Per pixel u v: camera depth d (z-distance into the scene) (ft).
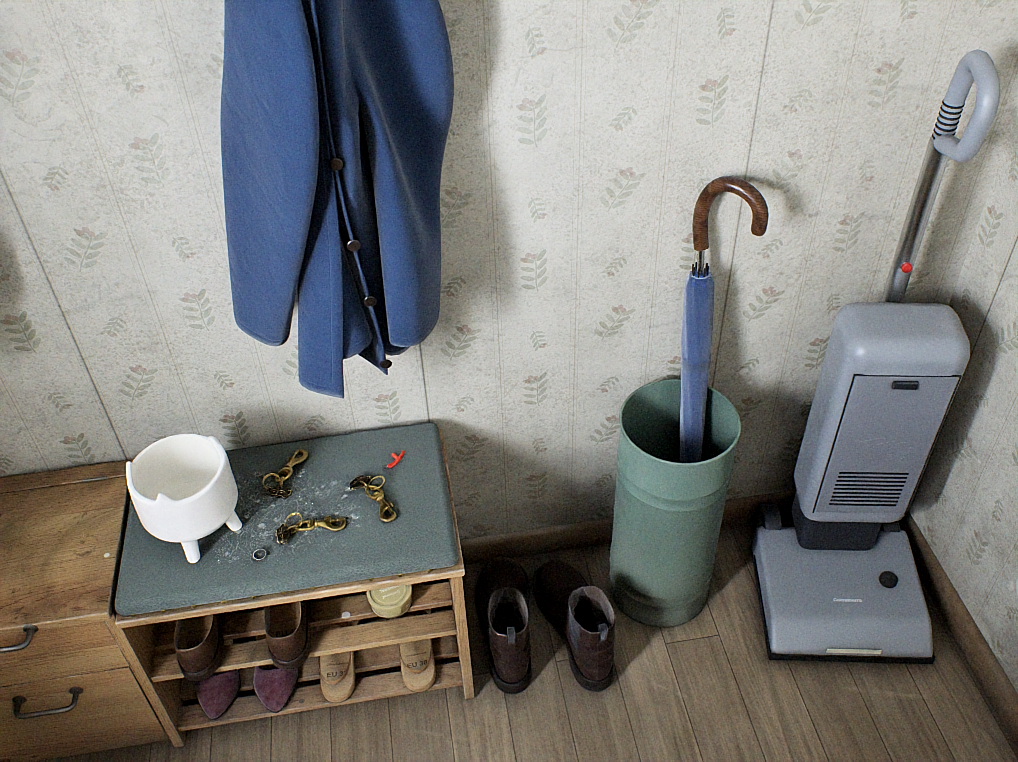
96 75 4.088
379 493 5.215
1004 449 5.460
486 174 4.711
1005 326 5.303
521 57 4.338
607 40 4.349
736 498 6.766
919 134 4.961
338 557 4.968
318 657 5.816
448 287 5.133
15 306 4.783
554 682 6.038
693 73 4.527
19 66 4.012
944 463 6.106
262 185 4.015
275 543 5.045
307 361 4.610
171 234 4.654
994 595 5.750
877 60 4.636
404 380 5.526
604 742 5.746
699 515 5.559
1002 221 5.208
